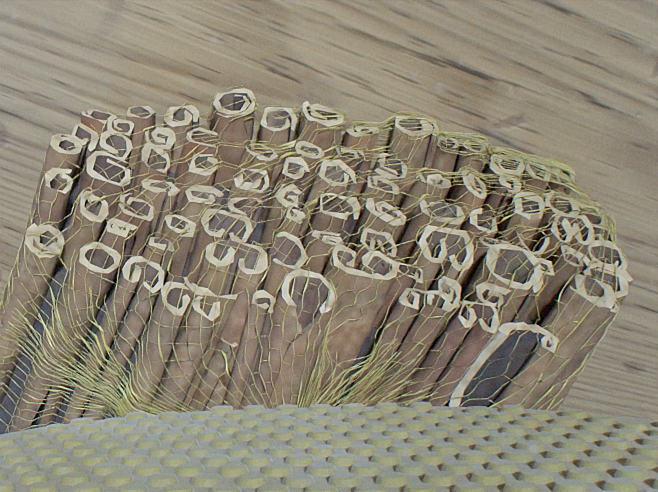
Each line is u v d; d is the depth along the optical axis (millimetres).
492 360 179
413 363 181
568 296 175
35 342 211
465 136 213
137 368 191
